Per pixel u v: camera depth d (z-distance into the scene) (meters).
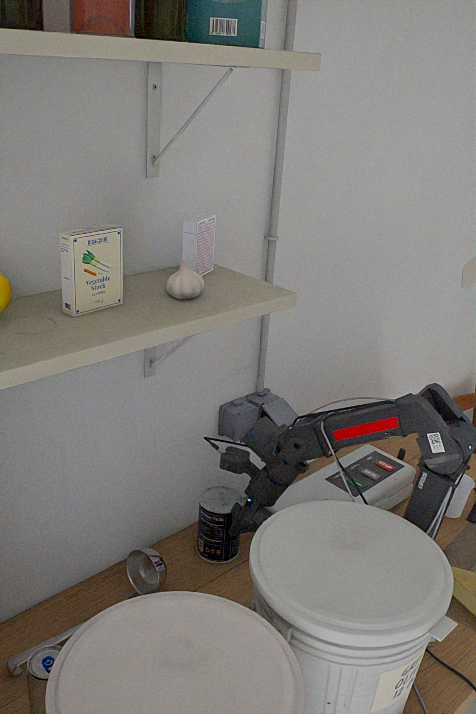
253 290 1.064
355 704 0.899
